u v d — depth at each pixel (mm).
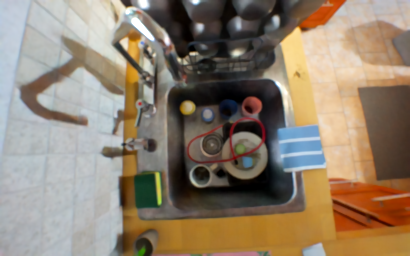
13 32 183
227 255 383
